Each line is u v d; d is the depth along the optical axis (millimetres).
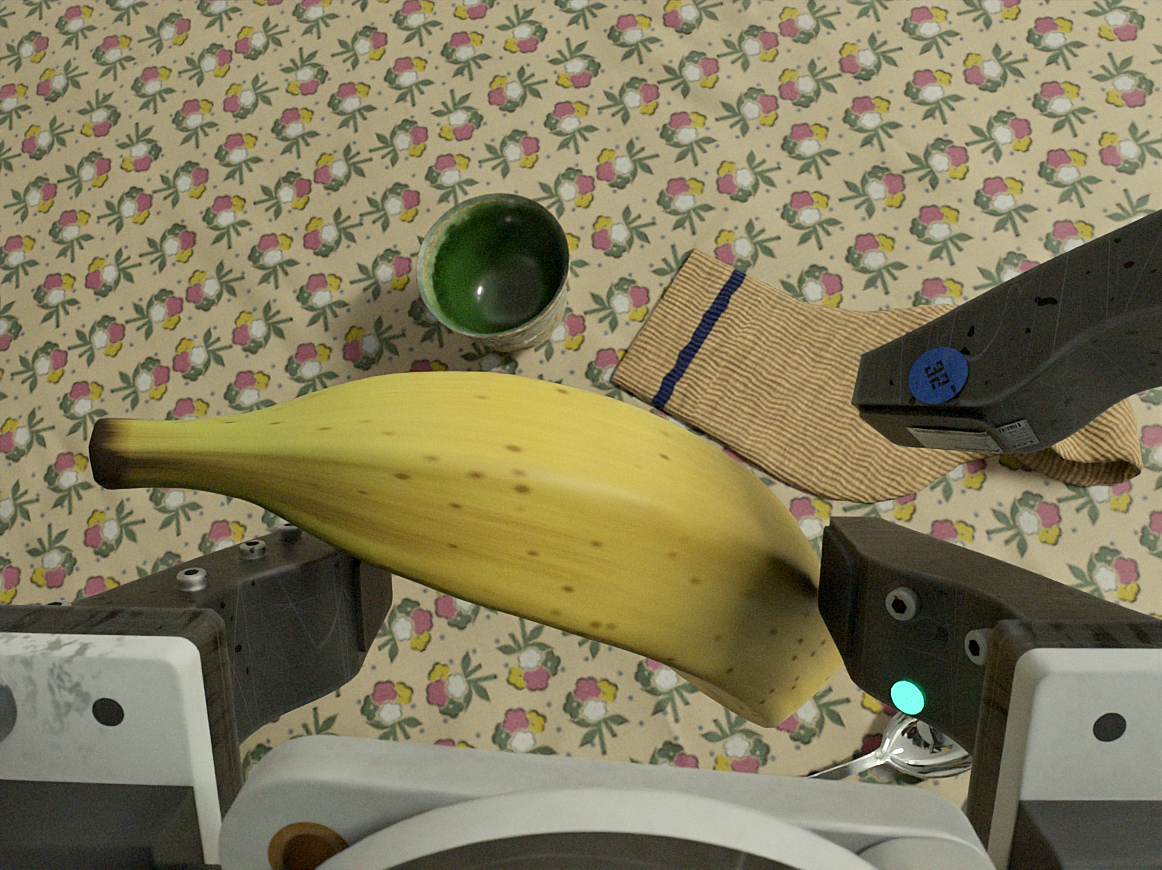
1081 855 73
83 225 466
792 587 150
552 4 465
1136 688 76
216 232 454
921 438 138
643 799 53
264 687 127
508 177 441
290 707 130
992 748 85
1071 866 72
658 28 453
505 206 384
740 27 447
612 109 444
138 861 74
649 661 373
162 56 489
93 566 415
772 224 417
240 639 122
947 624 123
